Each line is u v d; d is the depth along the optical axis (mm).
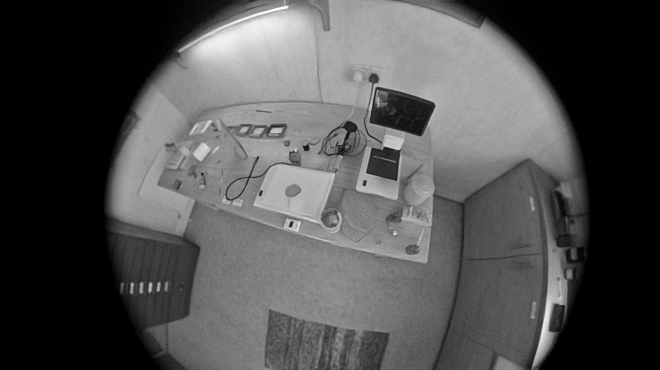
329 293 1186
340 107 765
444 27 255
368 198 593
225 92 708
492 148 689
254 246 1281
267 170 639
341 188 614
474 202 1167
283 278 1211
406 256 541
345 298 1175
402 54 425
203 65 463
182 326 960
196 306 1062
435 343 1032
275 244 1292
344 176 630
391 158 559
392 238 560
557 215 424
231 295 1137
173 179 643
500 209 831
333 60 519
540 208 480
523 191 625
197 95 689
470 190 1189
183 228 1276
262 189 571
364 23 328
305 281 1210
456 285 1190
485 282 819
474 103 503
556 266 368
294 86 691
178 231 1204
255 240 1297
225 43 372
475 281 926
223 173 640
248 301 1133
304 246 1293
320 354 1017
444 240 1315
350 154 663
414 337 1063
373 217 570
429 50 367
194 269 1169
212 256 1234
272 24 330
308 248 1289
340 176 630
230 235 1303
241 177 631
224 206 589
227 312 1083
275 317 1103
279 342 1033
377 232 566
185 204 1218
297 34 391
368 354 1021
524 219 601
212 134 736
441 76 458
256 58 497
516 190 688
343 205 561
